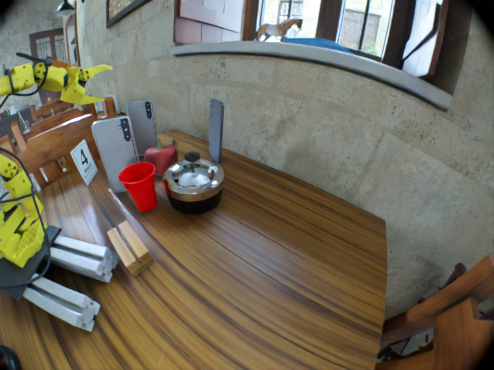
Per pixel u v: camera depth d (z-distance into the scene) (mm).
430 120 217
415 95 232
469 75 119
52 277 170
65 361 93
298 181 448
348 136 347
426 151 248
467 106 149
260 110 446
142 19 486
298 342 166
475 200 192
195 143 573
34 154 297
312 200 392
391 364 147
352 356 143
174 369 130
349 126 335
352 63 252
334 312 196
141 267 218
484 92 108
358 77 274
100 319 153
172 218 310
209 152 528
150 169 308
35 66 114
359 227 331
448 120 191
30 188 160
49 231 186
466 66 116
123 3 464
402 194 319
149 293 199
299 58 324
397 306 442
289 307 204
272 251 276
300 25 439
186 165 357
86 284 183
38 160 314
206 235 290
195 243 275
